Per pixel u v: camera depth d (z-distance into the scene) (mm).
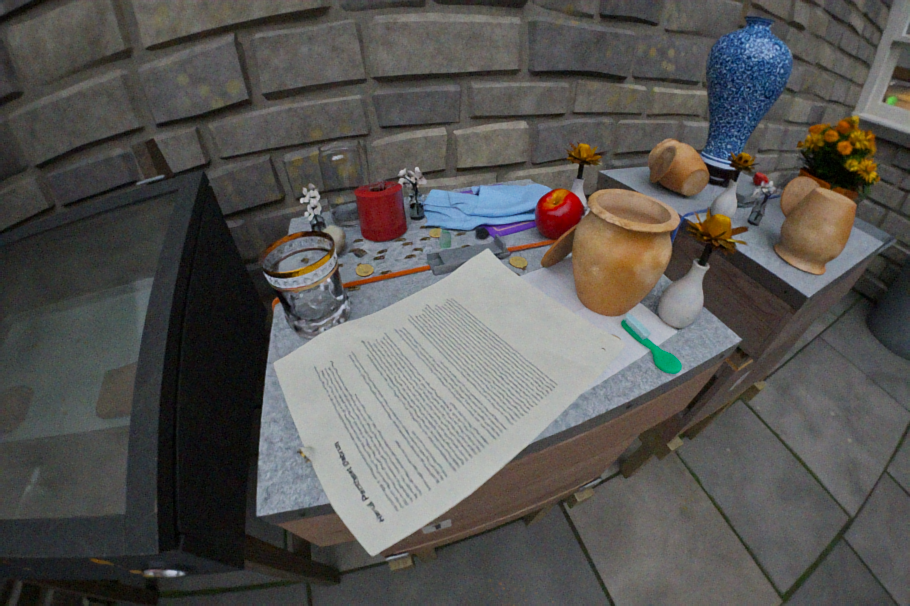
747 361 467
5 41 354
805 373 1065
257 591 672
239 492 381
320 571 619
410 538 428
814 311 414
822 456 775
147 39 474
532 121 849
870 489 627
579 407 252
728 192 474
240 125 637
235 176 694
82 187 572
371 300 379
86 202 606
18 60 385
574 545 756
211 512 304
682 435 978
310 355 311
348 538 280
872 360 1026
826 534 584
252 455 1023
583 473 485
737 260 430
